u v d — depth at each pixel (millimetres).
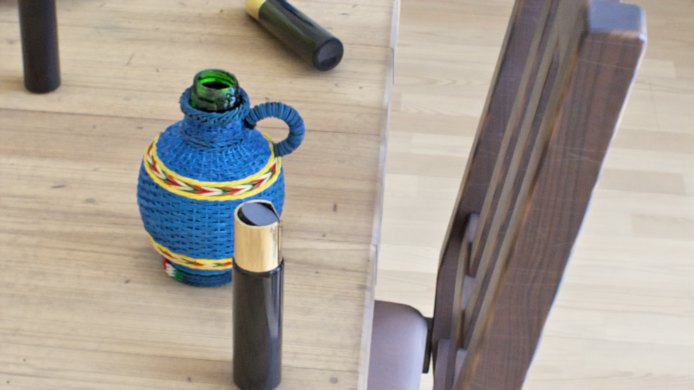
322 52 1263
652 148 2629
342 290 1039
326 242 1084
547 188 923
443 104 2720
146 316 1006
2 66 1270
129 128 1197
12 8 1357
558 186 921
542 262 955
